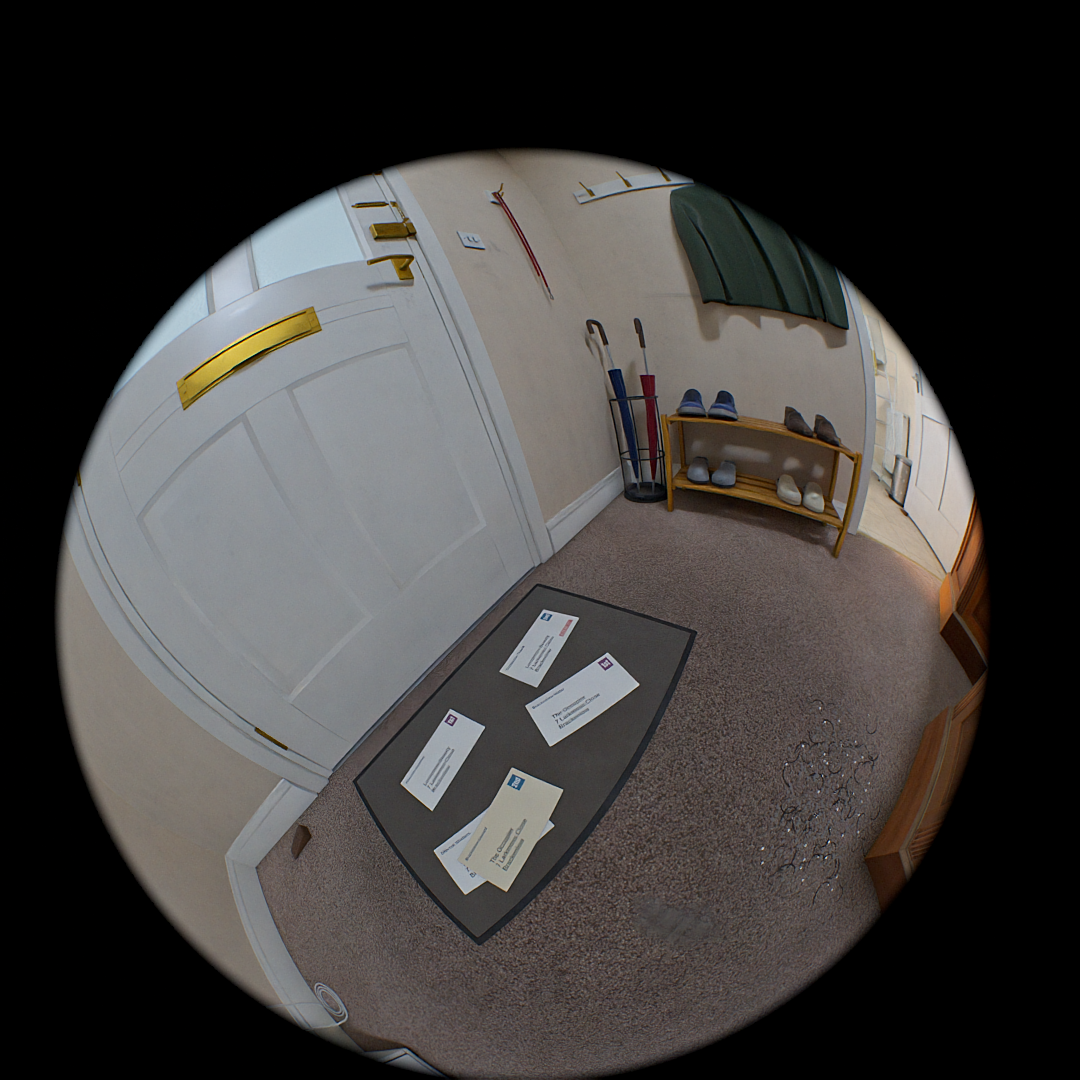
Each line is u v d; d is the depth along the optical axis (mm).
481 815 412
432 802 447
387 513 512
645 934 179
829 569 485
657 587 690
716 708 420
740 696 413
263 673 387
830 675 326
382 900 290
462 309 370
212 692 285
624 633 616
